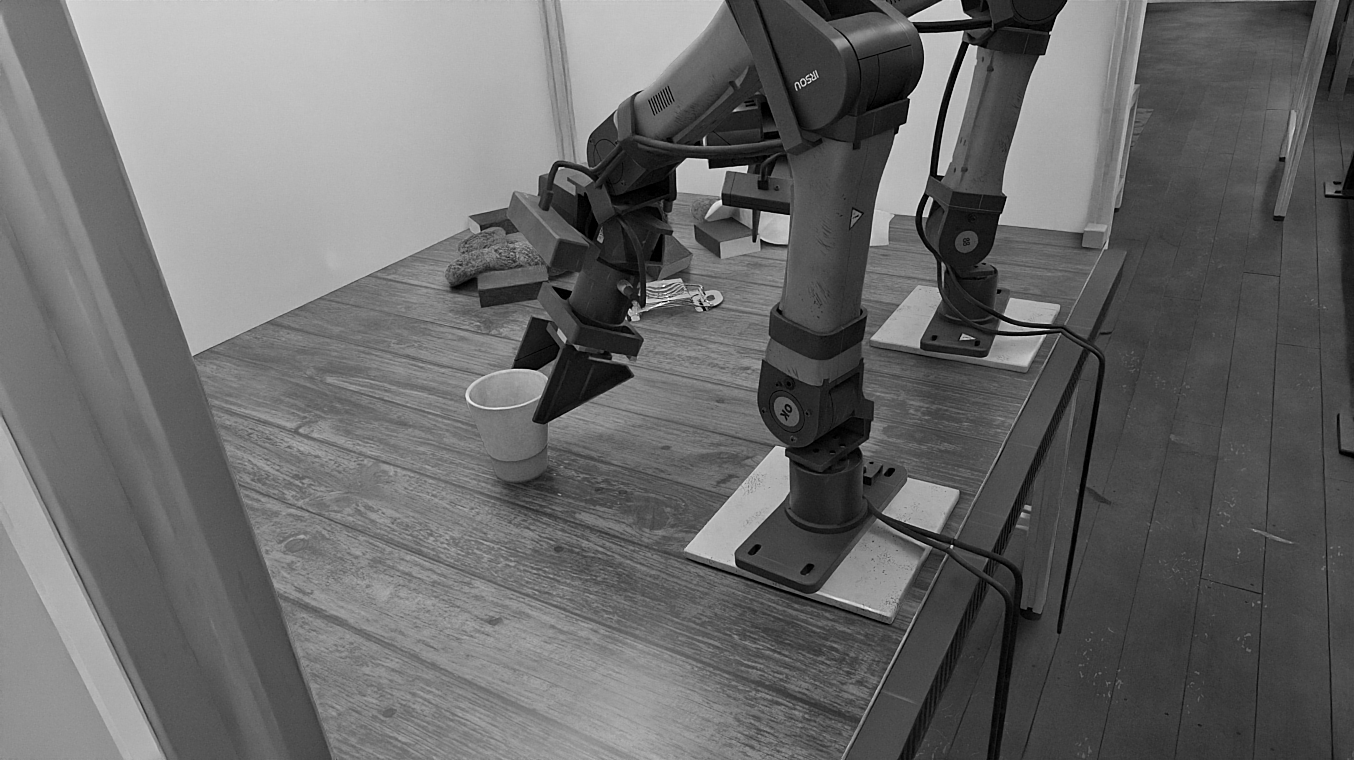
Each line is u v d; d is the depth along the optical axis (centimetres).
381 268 147.2
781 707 62.9
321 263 137.1
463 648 70.2
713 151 65.5
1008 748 143.5
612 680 66.2
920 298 118.7
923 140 144.1
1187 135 441.6
